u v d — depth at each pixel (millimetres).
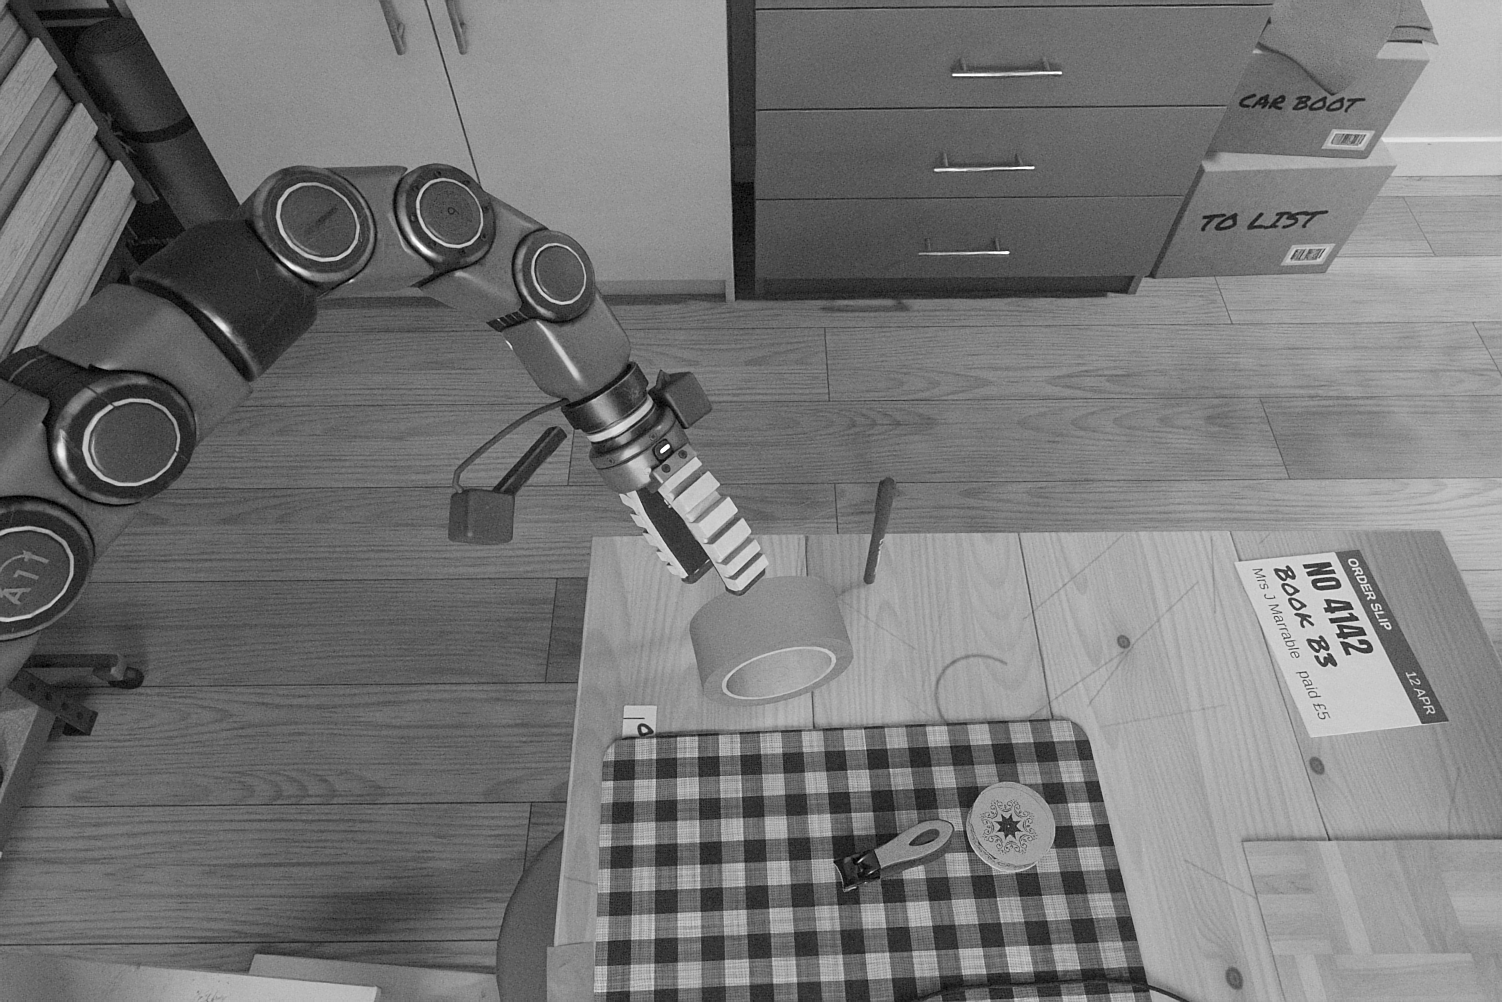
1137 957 624
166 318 344
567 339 461
